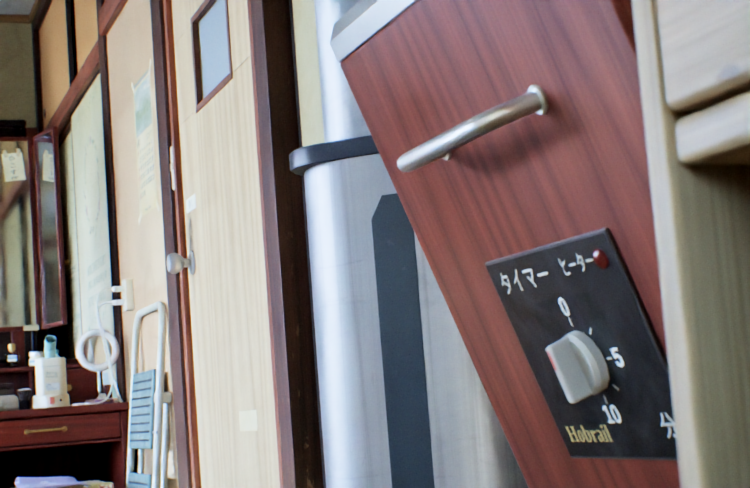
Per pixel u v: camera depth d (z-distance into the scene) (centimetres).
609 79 67.9
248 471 313.9
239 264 315.8
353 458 111.2
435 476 108.0
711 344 52.2
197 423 360.0
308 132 279.0
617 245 73.3
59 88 582.8
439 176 88.7
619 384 78.5
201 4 340.8
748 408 52.4
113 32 454.2
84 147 525.1
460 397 107.8
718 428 51.8
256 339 304.2
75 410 421.3
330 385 113.4
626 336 75.7
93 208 509.8
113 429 425.8
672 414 74.7
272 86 284.8
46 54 617.8
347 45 93.0
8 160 461.2
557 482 91.4
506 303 86.9
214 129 333.6
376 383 110.7
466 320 93.8
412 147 90.4
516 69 75.2
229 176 321.7
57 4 580.8
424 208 92.6
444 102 84.0
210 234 340.6
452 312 95.3
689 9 50.8
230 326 325.1
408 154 82.1
